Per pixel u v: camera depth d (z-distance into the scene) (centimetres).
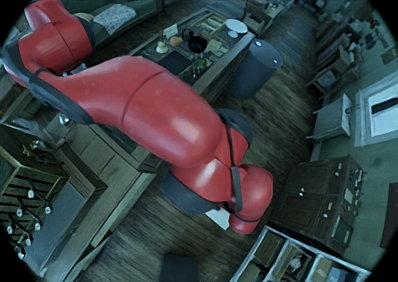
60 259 43.2
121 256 117.5
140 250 123.5
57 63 17.8
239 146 23.1
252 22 220.3
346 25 191.5
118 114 14.6
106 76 13.8
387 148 84.9
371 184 86.2
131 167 63.7
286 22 312.7
